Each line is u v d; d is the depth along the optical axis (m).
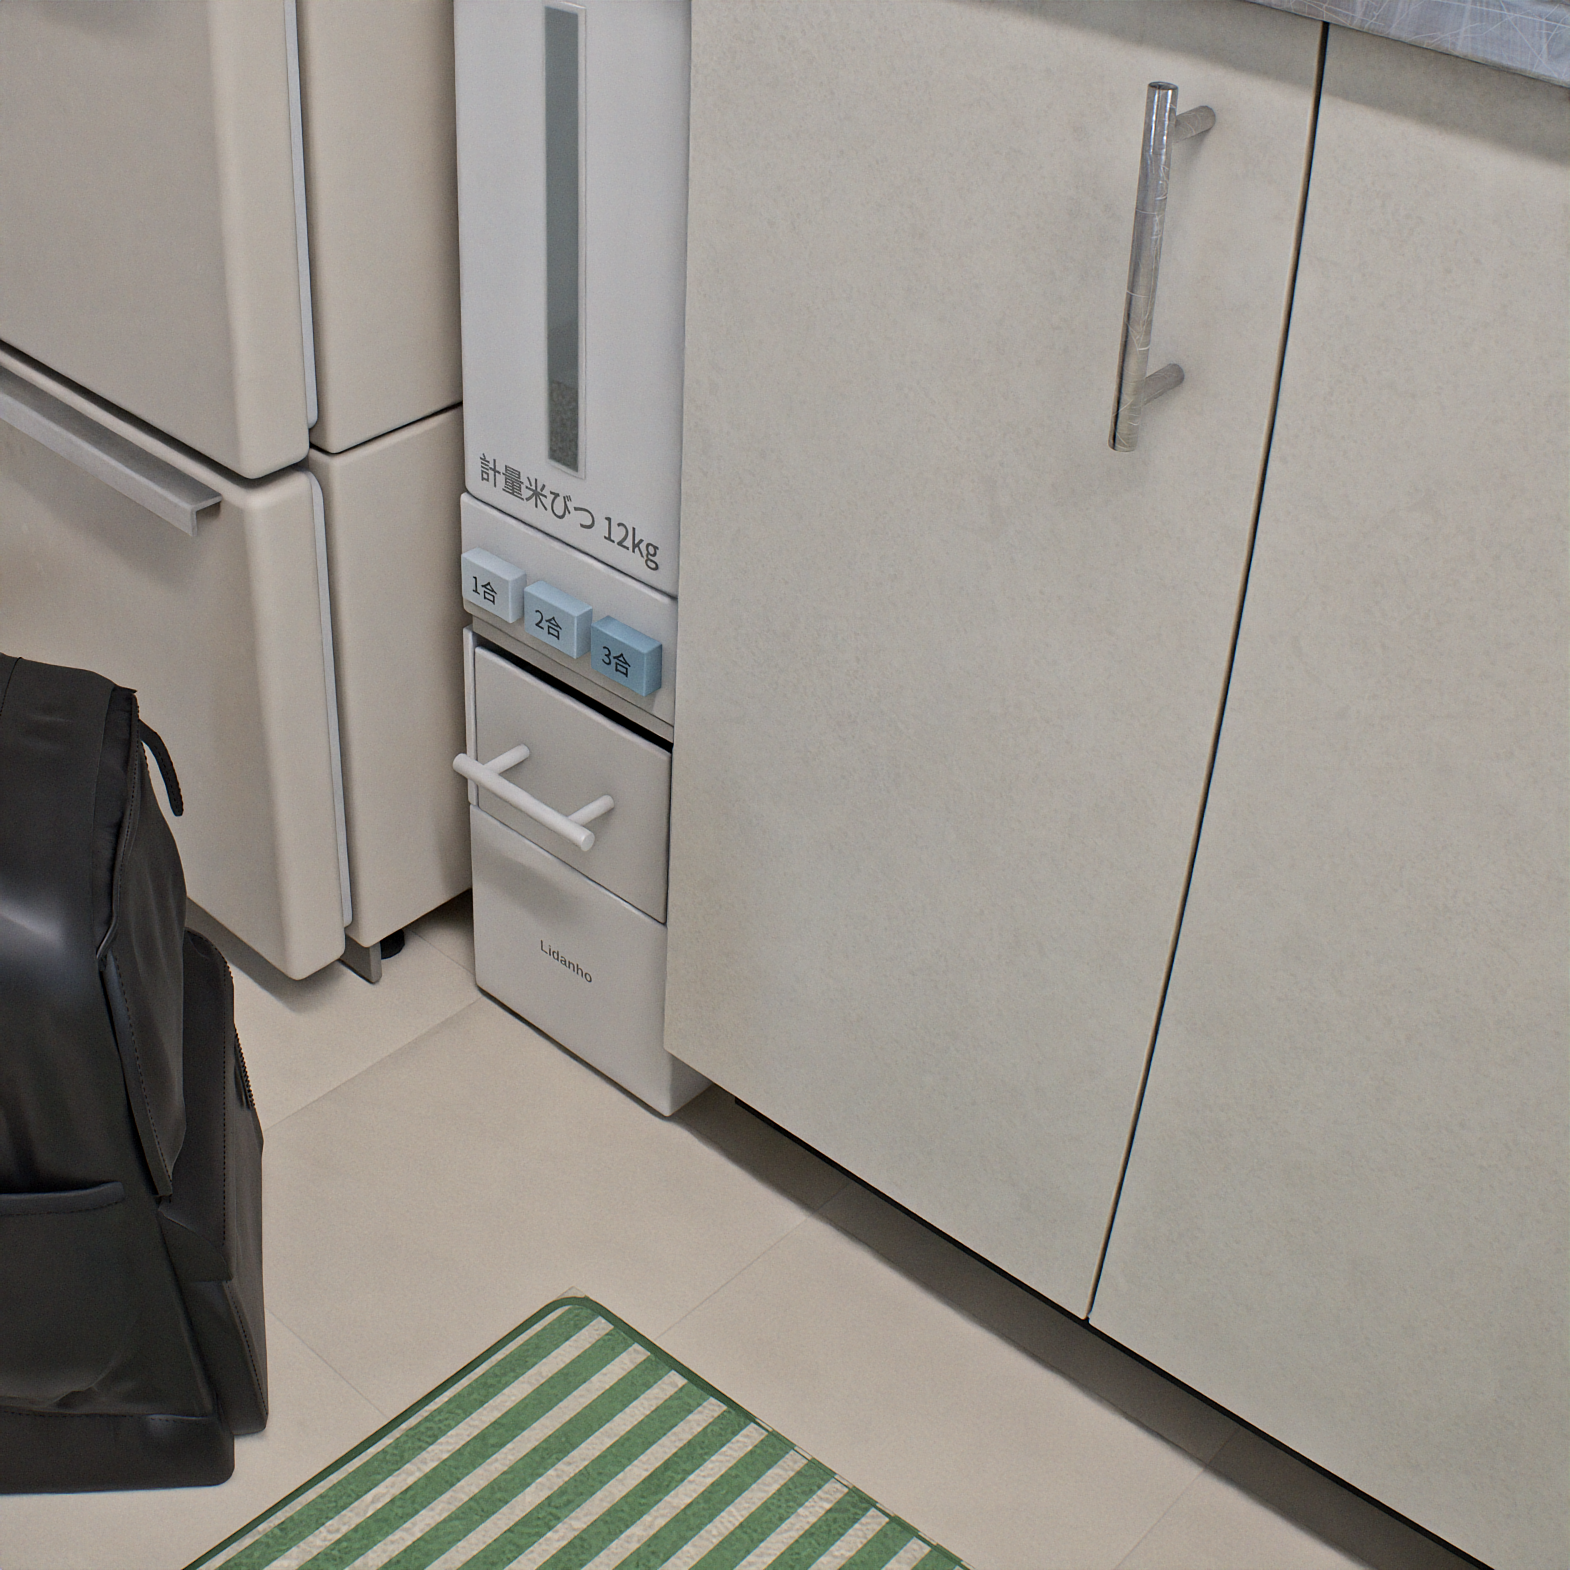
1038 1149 1.084
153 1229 1.036
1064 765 0.984
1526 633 0.775
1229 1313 1.014
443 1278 1.272
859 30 0.929
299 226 1.223
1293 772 0.883
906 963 1.115
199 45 1.137
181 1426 1.094
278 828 1.376
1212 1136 0.986
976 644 1.002
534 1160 1.364
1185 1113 0.995
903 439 0.993
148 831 1.139
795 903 1.168
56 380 1.414
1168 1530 1.079
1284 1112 0.946
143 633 1.423
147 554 1.380
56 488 1.450
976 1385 1.184
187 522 1.272
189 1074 1.153
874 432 1.006
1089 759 0.971
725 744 1.167
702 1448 1.144
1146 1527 1.082
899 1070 1.148
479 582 1.308
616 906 1.341
